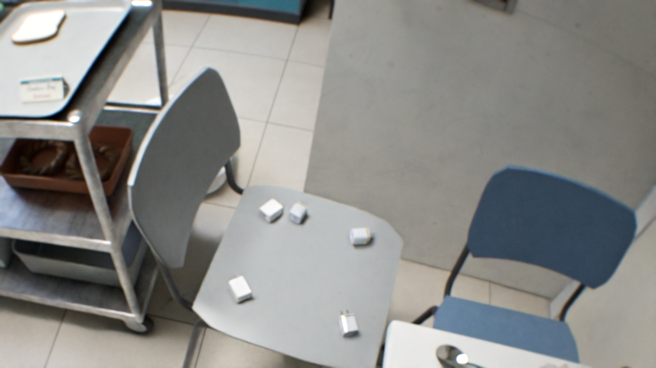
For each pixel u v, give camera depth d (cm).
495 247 100.8
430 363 77.4
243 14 228.5
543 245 98.7
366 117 121.4
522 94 100.5
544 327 113.0
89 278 142.7
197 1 222.9
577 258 98.4
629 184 110.7
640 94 85.6
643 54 76.1
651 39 71.7
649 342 105.1
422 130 120.3
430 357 77.8
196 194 102.1
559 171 117.1
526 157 117.1
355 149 132.4
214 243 171.0
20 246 139.3
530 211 93.5
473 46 93.7
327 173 143.4
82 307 141.2
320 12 236.7
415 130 121.0
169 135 89.7
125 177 118.7
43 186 114.7
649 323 106.3
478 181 130.3
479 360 78.0
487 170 125.7
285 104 201.7
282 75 210.3
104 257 149.5
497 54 93.3
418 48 98.8
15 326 155.4
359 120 122.9
